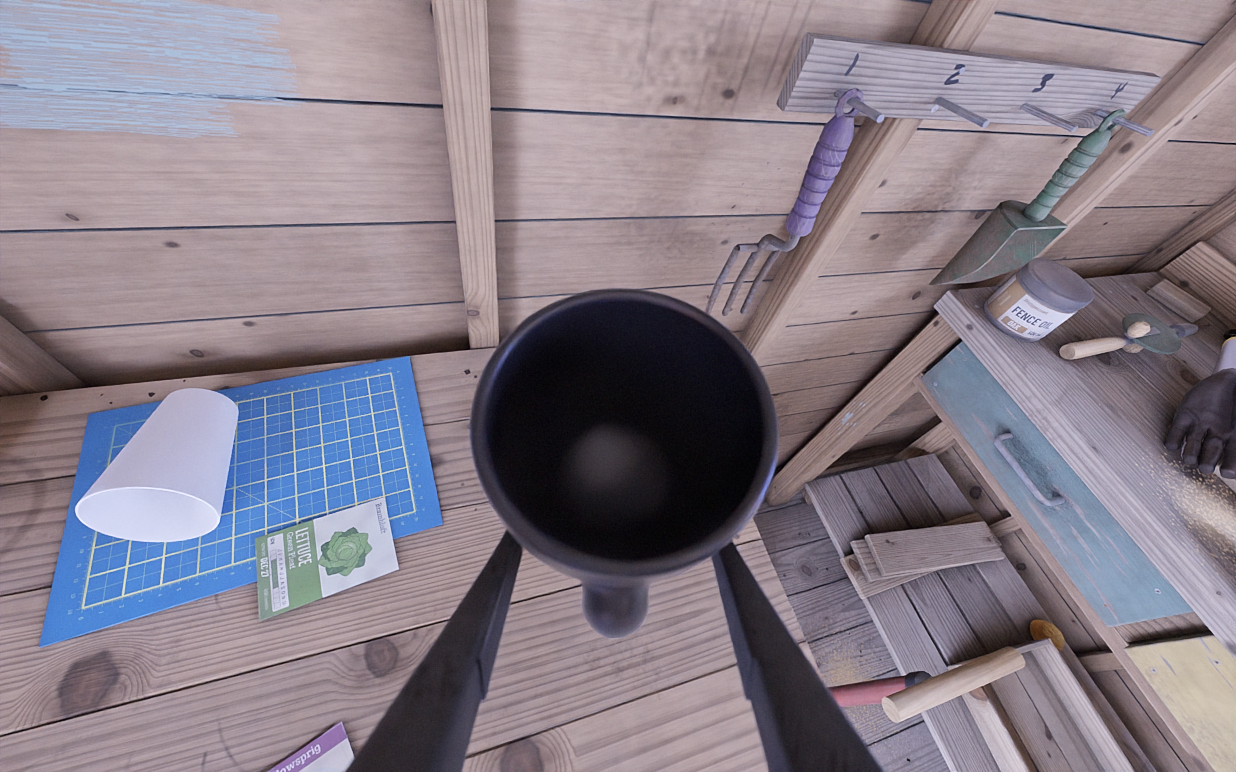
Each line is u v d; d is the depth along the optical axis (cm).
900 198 68.3
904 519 137.4
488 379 14.5
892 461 167.7
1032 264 76.0
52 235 42.0
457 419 55.7
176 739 35.9
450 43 35.0
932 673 112.8
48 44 32.4
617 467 21.9
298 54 36.6
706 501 18.2
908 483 143.8
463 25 34.3
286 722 37.6
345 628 41.8
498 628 13.7
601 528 19.9
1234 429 66.6
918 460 149.7
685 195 57.4
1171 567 60.6
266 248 48.4
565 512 19.9
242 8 33.7
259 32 35.0
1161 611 62.9
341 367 56.9
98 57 33.6
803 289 71.9
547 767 38.8
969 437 84.6
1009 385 76.2
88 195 40.3
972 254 67.9
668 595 48.3
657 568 12.4
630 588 14.6
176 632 39.6
